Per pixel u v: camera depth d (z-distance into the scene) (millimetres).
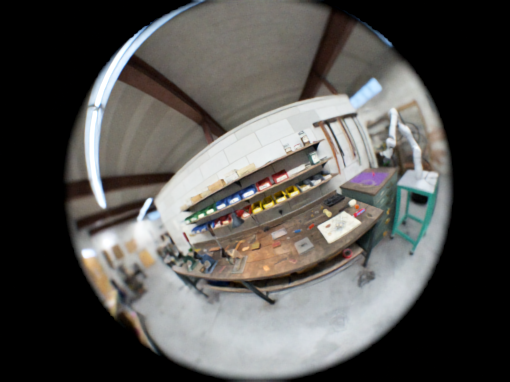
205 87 721
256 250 778
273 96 1425
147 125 604
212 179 1133
